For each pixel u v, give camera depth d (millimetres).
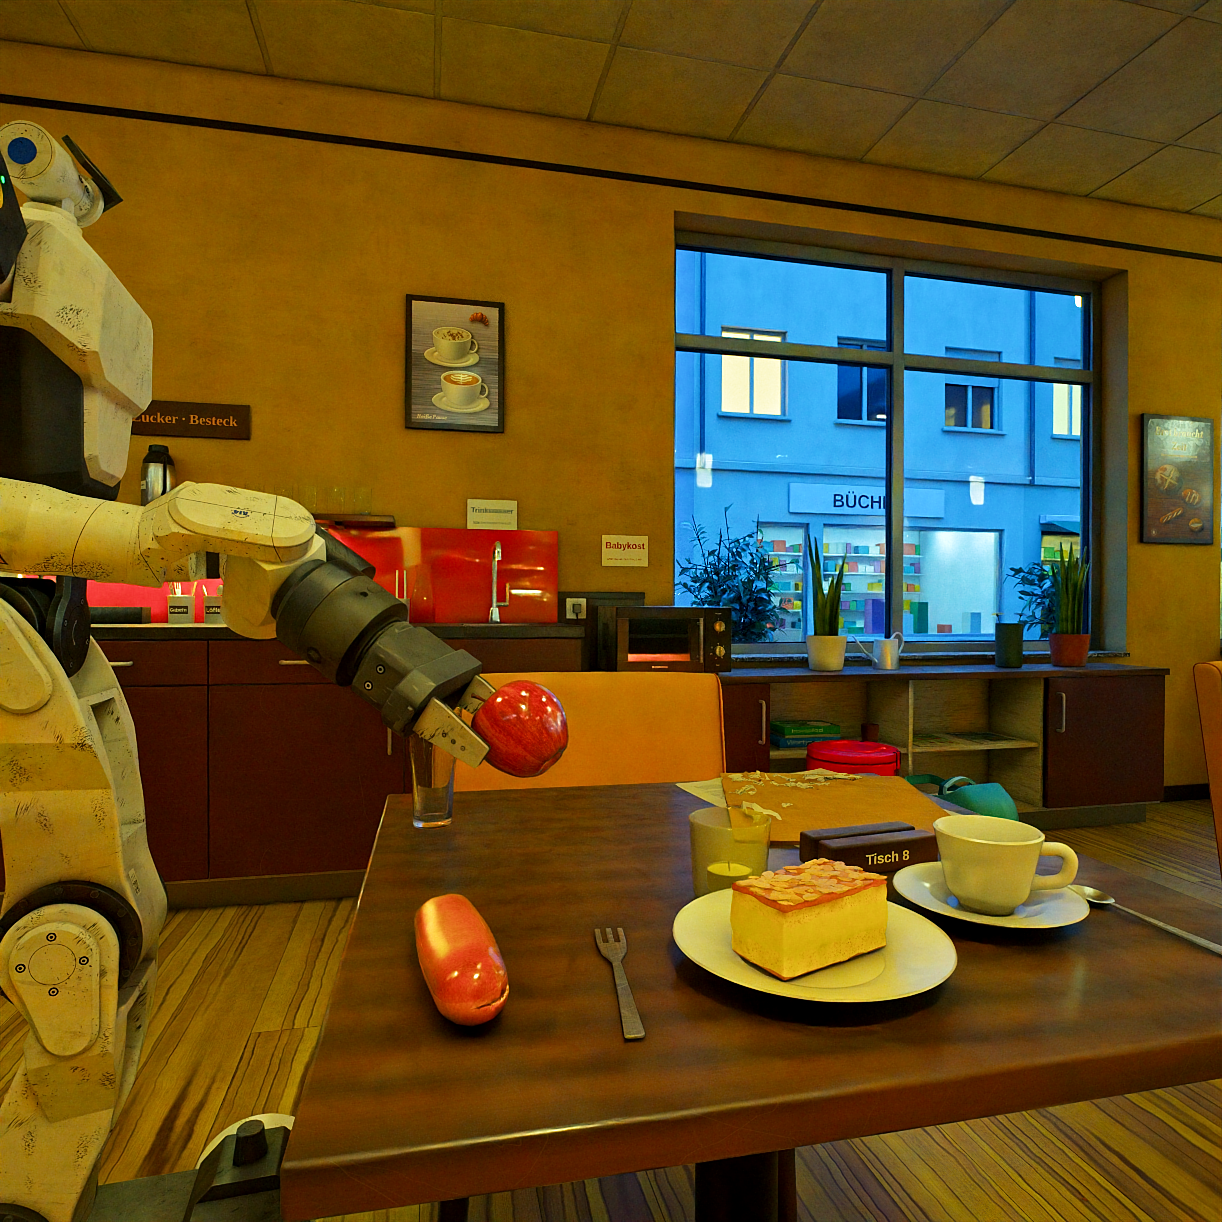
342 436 3081
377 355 3108
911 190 3646
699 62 2930
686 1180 1349
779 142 3439
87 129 2866
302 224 3040
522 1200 1301
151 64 2913
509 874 720
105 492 909
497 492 3220
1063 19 2690
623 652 2969
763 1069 417
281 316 3026
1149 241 3961
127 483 2908
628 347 3342
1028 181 3734
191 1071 1654
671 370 3386
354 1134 363
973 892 610
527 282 3242
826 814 915
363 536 3091
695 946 531
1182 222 4008
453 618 3173
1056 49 2838
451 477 3178
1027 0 2608
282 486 3032
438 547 3158
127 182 2899
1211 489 4035
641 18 2709
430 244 3151
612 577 3334
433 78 3027
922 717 3665
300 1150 352
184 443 2951
